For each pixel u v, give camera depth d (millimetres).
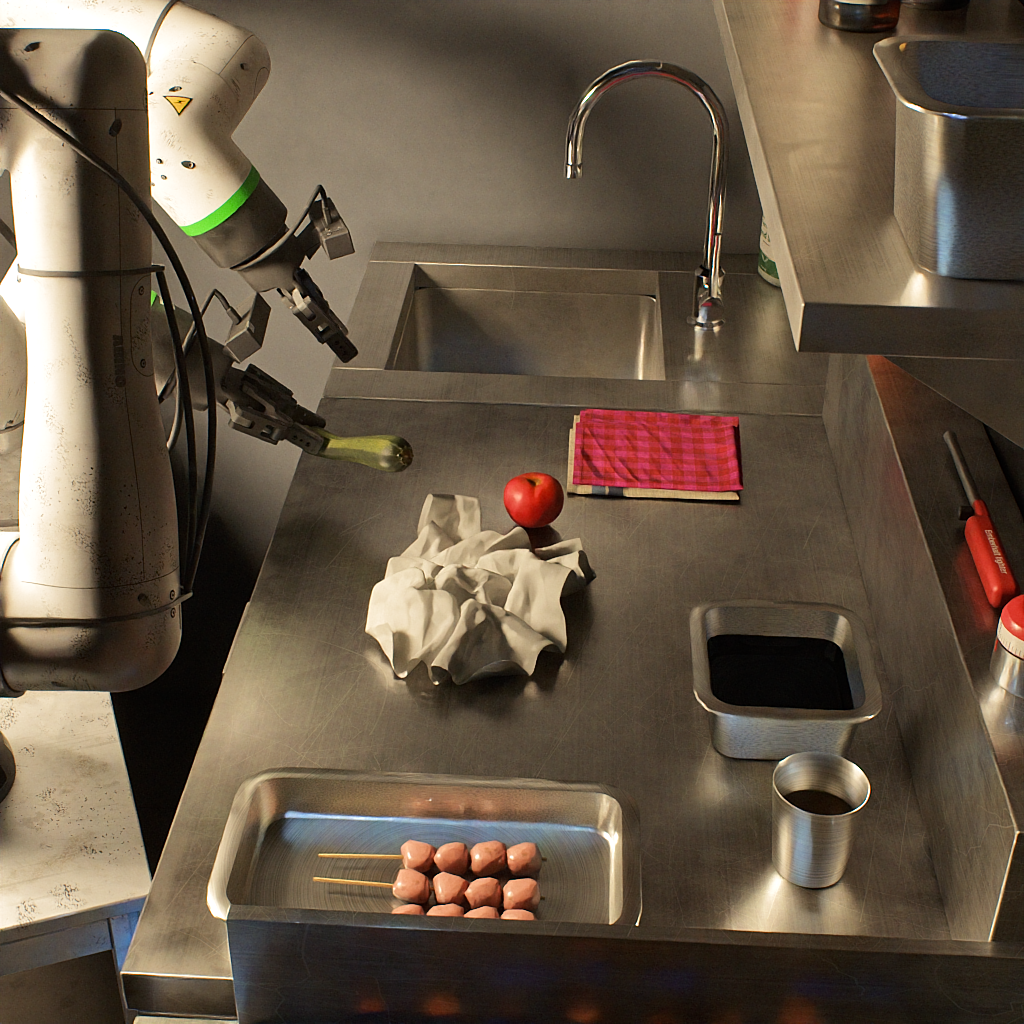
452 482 1737
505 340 2345
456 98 2233
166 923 1166
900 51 878
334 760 1330
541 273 2284
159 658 1236
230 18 2189
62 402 1166
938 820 1218
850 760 1340
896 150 904
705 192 2288
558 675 1437
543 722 1378
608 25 2167
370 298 2170
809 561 1609
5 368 1438
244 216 1629
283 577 1569
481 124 2252
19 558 1215
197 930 1161
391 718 1379
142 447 1192
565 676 1436
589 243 2340
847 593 1560
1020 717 1109
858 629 1396
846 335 827
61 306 1149
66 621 1193
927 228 840
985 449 1450
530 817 1255
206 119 1593
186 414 1232
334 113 2254
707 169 2269
